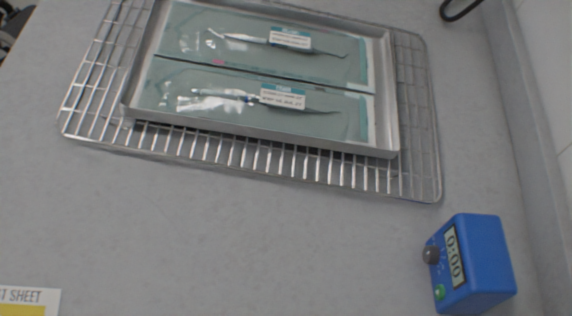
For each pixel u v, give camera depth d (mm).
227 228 445
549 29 568
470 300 401
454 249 414
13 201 415
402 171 521
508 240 500
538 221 498
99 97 494
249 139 504
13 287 374
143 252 416
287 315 412
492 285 387
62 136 461
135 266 408
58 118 453
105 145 450
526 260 491
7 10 1495
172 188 455
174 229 433
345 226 471
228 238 440
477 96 613
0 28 1510
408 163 529
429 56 635
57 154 449
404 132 553
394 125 517
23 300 371
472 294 387
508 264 402
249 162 489
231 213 454
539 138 524
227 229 444
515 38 617
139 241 420
